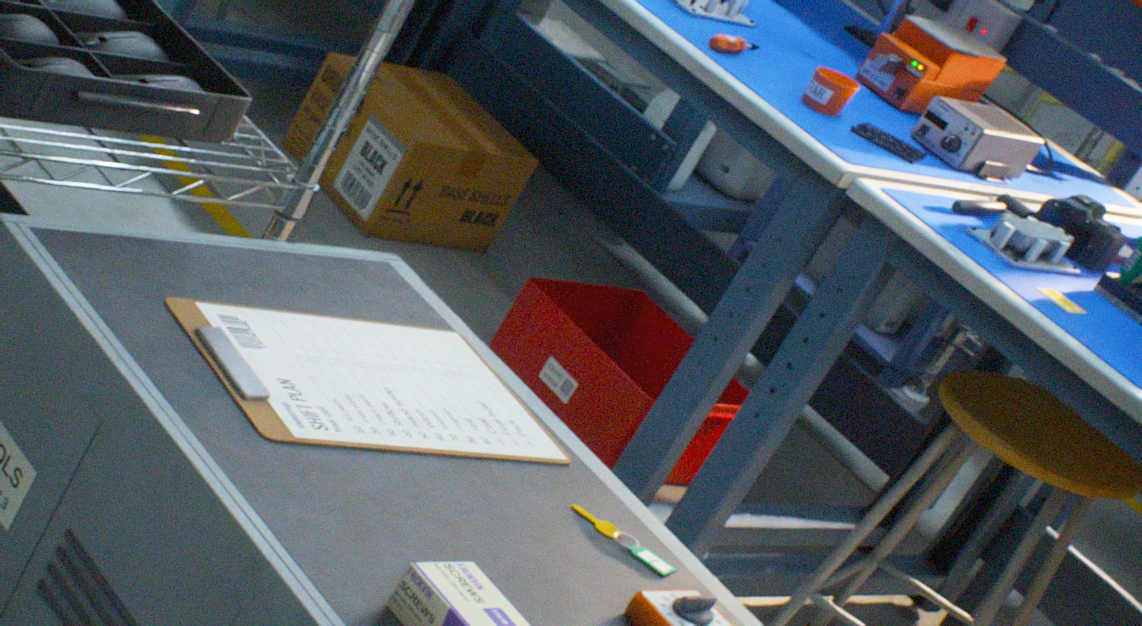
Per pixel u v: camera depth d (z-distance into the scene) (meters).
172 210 4.526
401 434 2.044
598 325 4.582
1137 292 3.393
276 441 1.949
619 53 6.738
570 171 5.009
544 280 4.433
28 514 2.034
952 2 4.246
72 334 2.014
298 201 2.528
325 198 4.886
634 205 4.858
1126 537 4.956
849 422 4.385
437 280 4.732
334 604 1.759
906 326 5.183
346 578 1.799
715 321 3.694
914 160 3.651
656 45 3.856
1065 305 3.304
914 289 5.047
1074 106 4.087
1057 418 3.630
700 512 3.677
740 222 5.461
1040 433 3.541
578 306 4.522
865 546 4.312
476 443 2.086
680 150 5.200
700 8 3.972
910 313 5.202
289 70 5.160
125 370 1.958
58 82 2.375
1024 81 5.007
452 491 1.994
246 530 1.805
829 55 4.067
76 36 2.567
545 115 5.085
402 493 1.956
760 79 3.746
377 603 1.785
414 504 1.947
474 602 1.754
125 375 1.950
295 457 1.939
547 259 5.073
